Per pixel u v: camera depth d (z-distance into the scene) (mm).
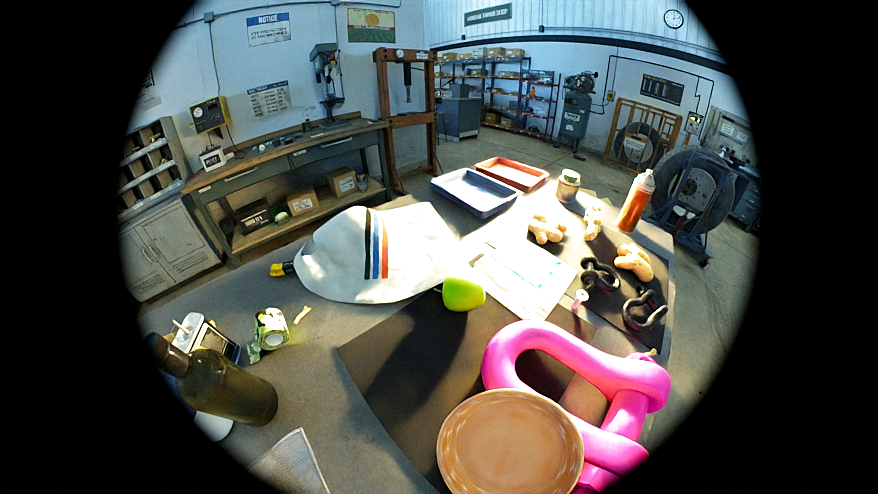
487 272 405
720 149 1824
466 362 263
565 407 189
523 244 470
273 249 1644
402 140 2778
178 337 141
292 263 400
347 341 289
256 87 1364
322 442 154
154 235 803
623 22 2326
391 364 260
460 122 4178
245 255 1548
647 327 240
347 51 1773
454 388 231
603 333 272
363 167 2476
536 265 415
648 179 403
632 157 3219
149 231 762
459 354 274
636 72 2676
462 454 149
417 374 249
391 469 138
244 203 1721
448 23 5552
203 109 965
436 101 2352
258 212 1497
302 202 1723
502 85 5338
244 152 1388
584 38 3122
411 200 661
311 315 322
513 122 5362
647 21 1955
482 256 448
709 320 750
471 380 239
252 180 1235
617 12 2297
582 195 683
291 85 1589
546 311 322
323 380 229
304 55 1521
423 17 2056
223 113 1105
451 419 172
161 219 835
